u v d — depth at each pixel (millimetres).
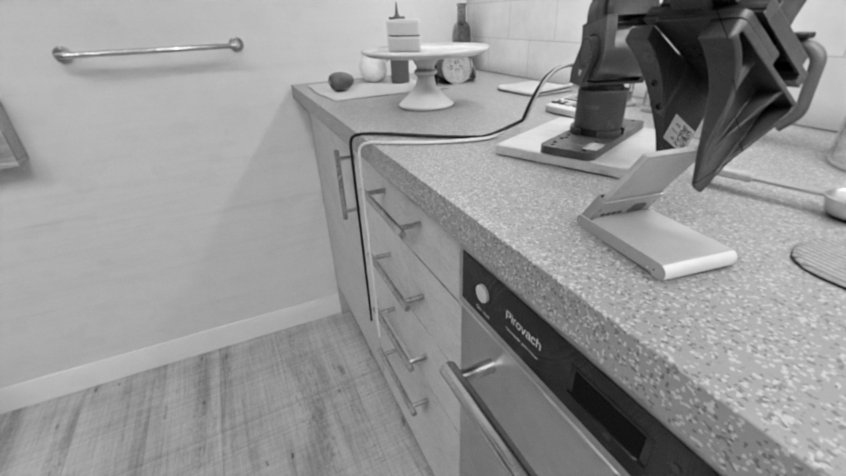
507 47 1237
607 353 273
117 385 1393
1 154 989
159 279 1342
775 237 346
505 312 430
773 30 250
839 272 291
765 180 405
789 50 263
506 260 361
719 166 310
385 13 1286
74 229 1183
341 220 1234
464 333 549
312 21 1211
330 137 1101
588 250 338
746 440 199
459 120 760
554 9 1037
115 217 1214
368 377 1384
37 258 1175
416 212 646
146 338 1408
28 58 992
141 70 1093
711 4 255
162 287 1357
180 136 1195
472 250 415
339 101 975
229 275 1436
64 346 1308
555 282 306
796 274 298
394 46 872
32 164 1081
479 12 1322
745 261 316
